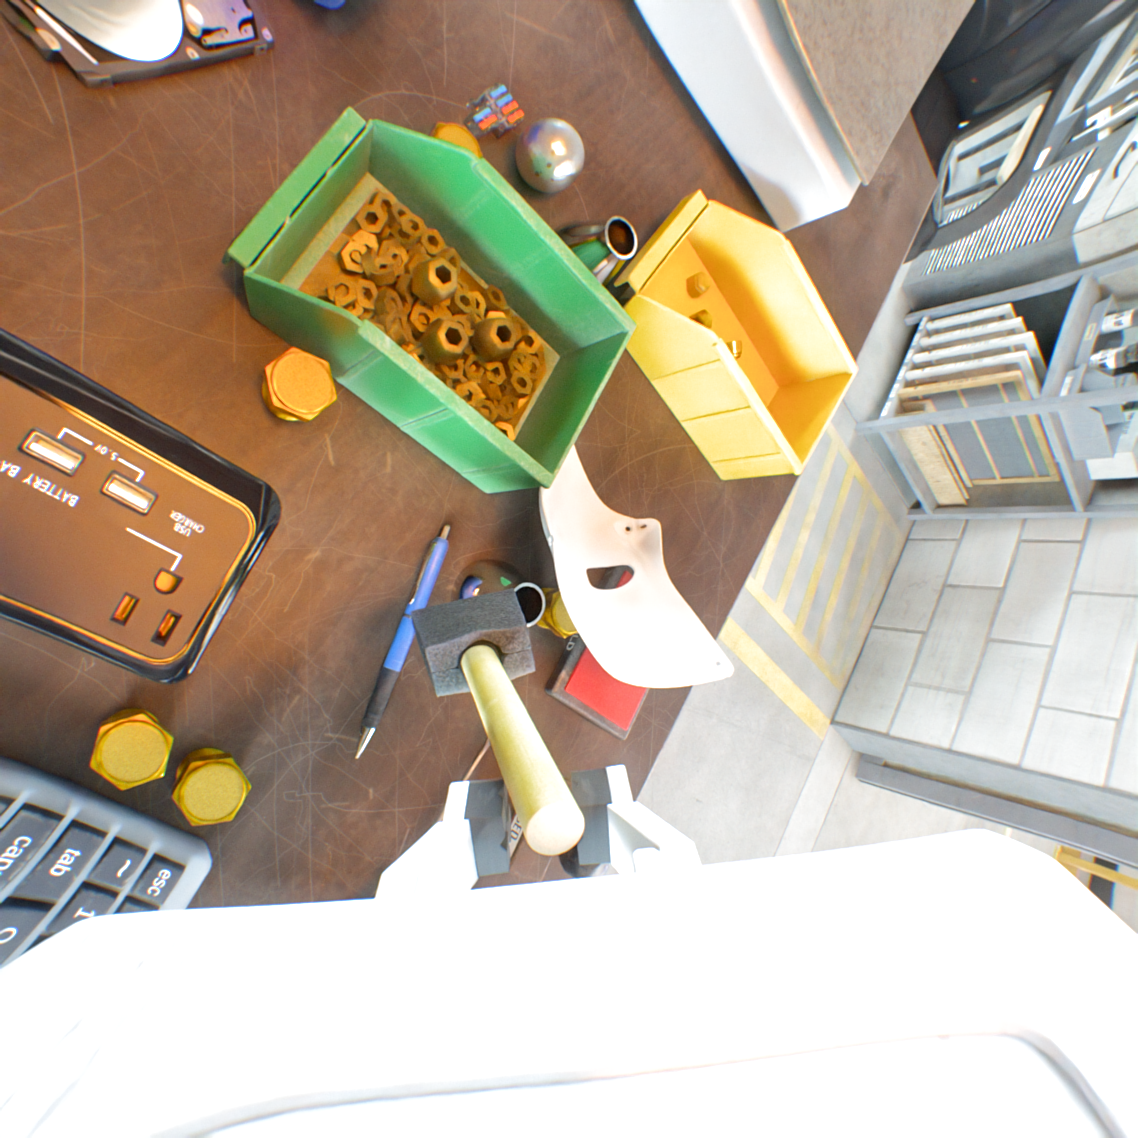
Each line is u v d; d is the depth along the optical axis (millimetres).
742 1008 95
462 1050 92
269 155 317
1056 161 2285
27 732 273
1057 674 1814
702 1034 92
